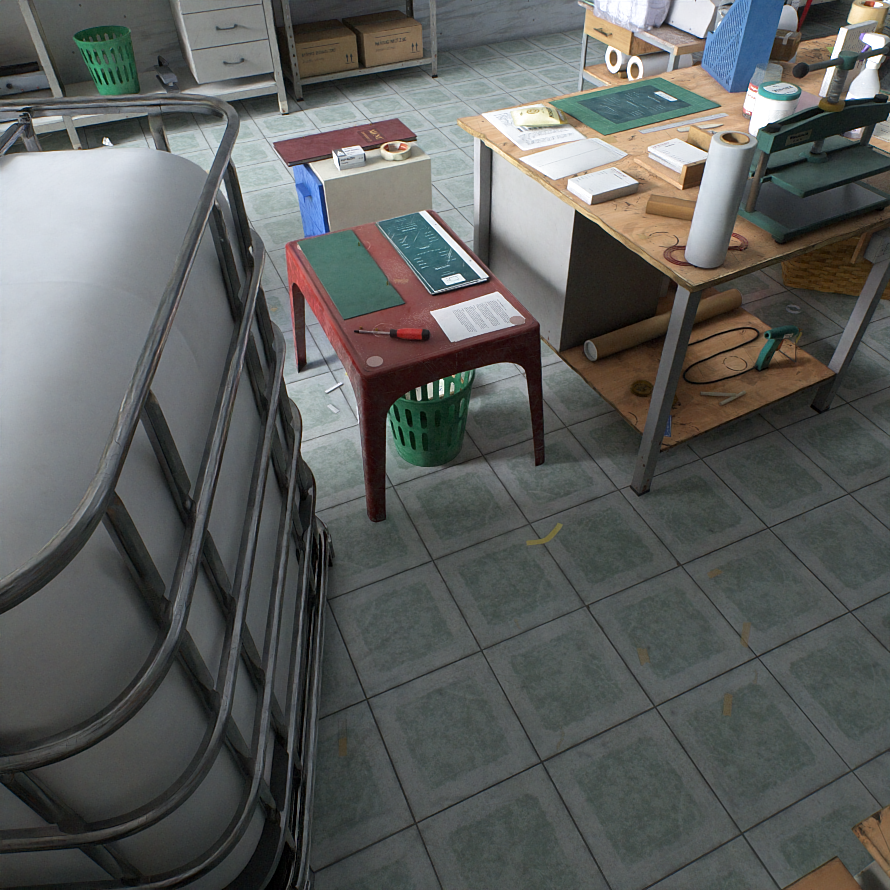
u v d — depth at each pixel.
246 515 1.146
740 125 2.187
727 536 2.039
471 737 1.650
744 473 2.206
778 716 1.673
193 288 1.024
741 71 2.330
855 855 1.467
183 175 1.144
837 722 1.661
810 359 2.317
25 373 0.767
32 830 0.823
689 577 1.945
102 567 0.696
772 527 2.059
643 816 1.526
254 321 1.351
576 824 1.517
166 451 0.803
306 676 1.648
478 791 1.567
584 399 2.455
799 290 2.895
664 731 1.652
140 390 0.690
